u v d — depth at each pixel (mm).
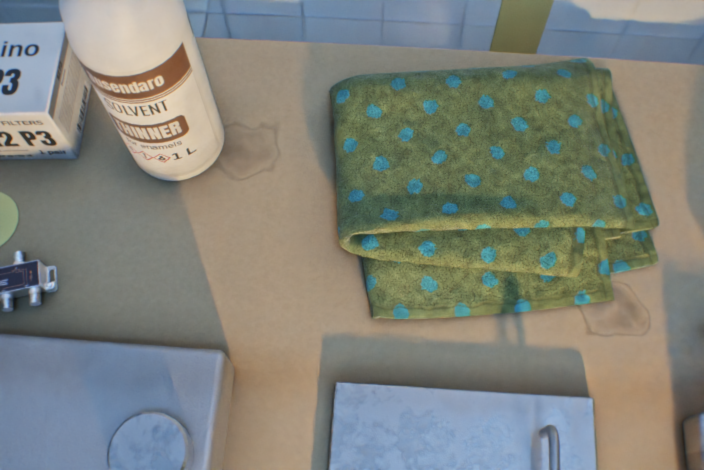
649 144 651
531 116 626
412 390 555
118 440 486
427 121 626
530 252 587
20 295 595
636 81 678
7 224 627
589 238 598
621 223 599
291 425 558
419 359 577
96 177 645
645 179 637
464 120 626
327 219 626
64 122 620
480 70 647
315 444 552
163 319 593
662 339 580
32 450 504
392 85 633
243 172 645
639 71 682
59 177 646
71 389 520
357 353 579
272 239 619
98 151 656
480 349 579
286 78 684
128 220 628
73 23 467
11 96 591
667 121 660
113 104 535
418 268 592
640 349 577
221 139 643
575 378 569
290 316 592
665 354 575
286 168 646
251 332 587
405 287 590
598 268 595
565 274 588
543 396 552
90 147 657
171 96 533
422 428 544
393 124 624
